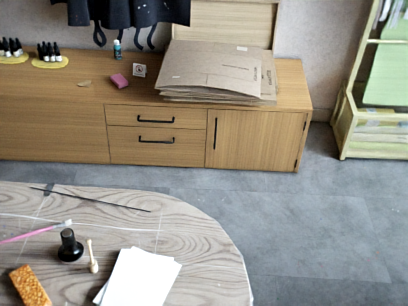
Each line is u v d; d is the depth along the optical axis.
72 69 2.330
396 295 1.937
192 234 1.178
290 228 2.162
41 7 2.350
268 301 1.889
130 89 2.225
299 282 1.958
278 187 2.349
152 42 2.455
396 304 1.908
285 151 2.331
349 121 2.412
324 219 2.209
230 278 1.090
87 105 2.178
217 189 2.324
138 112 2.196
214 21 2.341
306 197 2.307
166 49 2.312
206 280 1.084
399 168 2.484
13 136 2.314
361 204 2.288
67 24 2.404
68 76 2.284
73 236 1.078
